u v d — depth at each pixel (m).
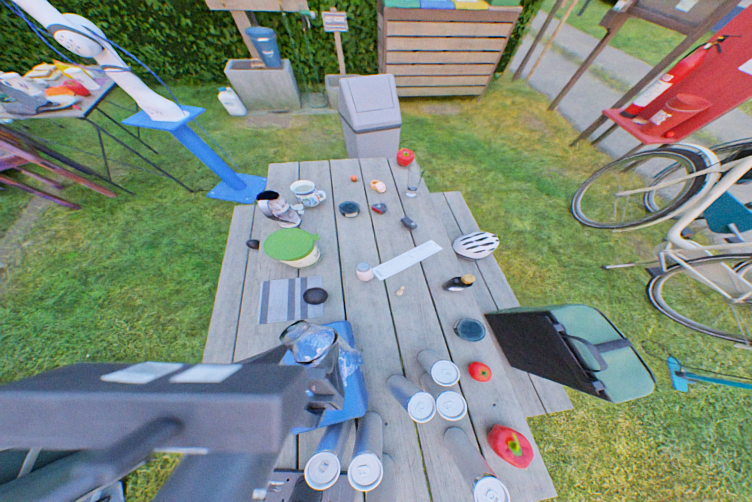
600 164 2.110
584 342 0.452
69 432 0.070
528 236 1.598
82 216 1.542
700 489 0.922
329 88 2.234
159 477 0.888
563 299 1.353
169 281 1.325
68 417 0.070
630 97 1.874
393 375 0.480
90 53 0.821
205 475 0.097
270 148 2.040
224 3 1.783
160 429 0.064
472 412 0.462
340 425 0.389
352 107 1.113
